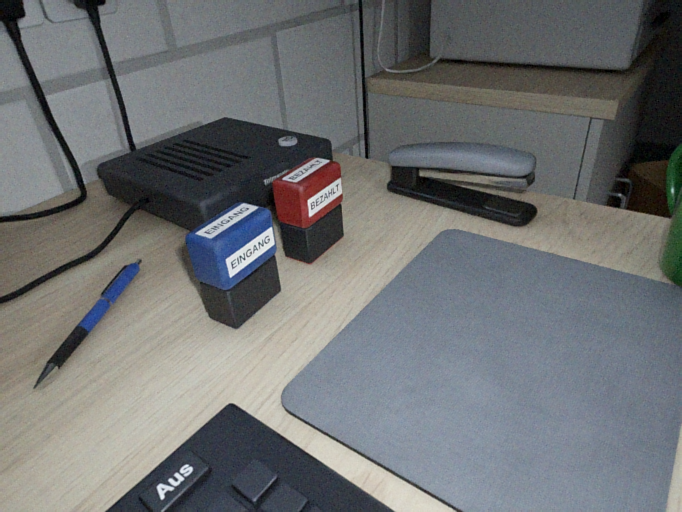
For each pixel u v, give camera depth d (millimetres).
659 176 1177
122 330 354
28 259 448
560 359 295
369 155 1101
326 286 380
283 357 319
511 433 255
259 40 753
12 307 387
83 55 552
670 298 334
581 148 825
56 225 501
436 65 1039
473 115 907
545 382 282
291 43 810
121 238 468
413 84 946
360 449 254
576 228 424
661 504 220
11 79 502
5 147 514
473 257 392
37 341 351
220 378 308
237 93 746
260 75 774
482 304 343
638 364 288
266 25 757
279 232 456
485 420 263
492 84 888
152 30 609
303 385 293
